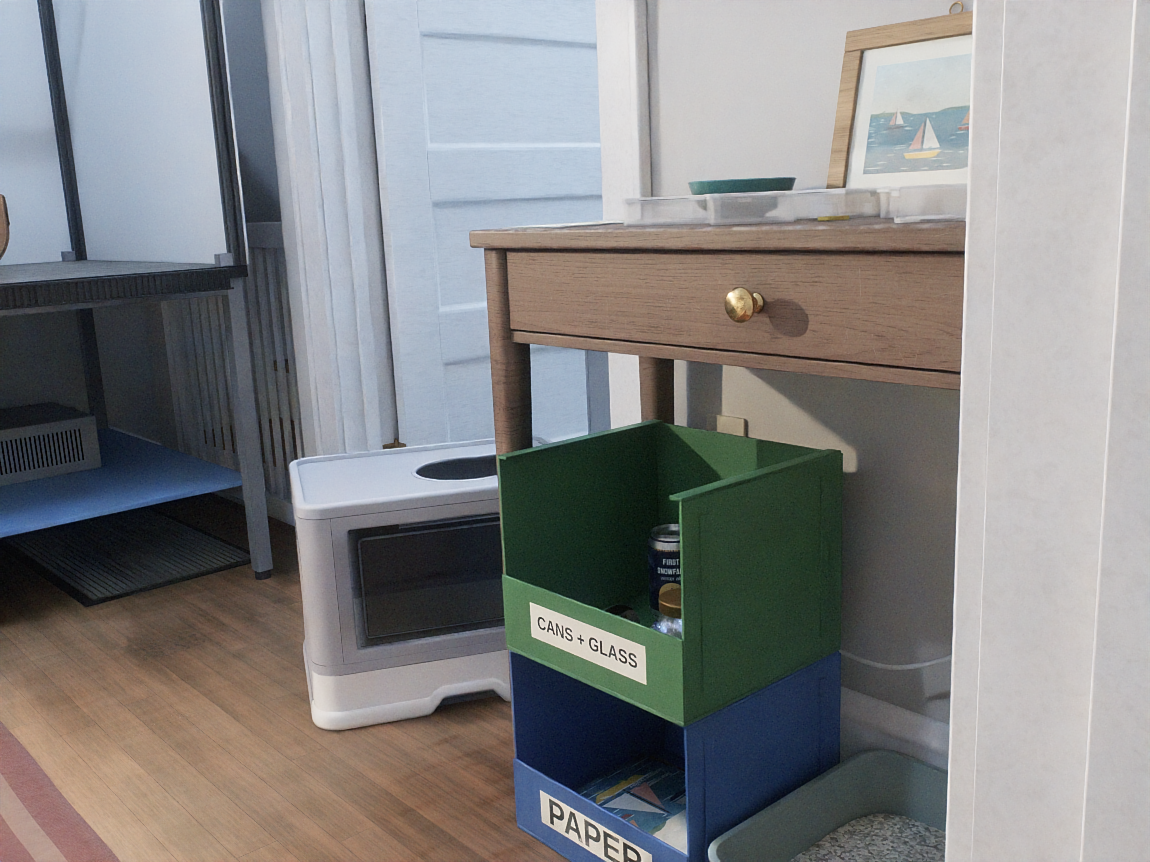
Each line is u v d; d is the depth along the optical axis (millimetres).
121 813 1527
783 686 1279
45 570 2600
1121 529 393
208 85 2328
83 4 2753
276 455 2774
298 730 1749
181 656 2064
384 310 2403
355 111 2288
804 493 1256
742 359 1073
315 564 1690
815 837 1304
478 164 2452
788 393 1444
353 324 2351
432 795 1539
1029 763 450
